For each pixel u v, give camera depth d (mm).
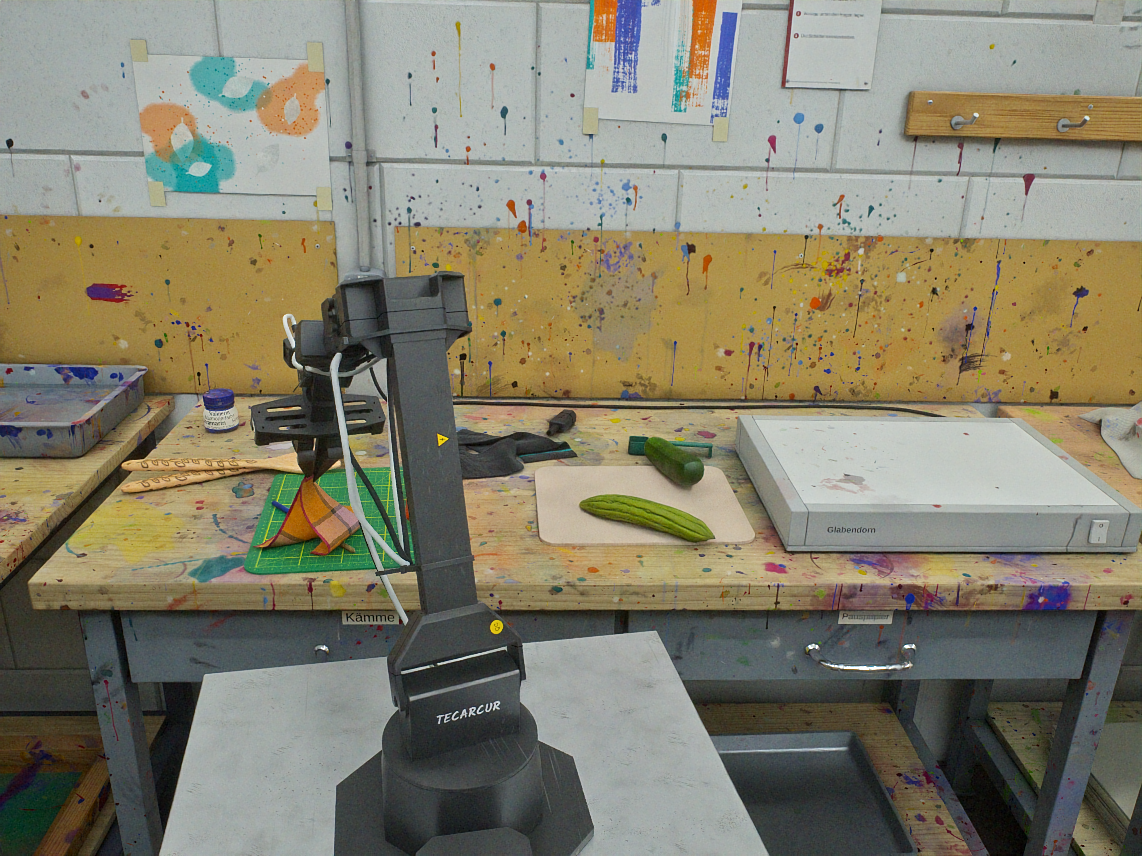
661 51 1532
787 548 1216
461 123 1560
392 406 858
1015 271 1689
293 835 765
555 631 1213
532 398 1744
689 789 825
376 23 1500
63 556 1163
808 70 1550
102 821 1608
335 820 769
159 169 1564
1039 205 1653
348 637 1203
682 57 1537
